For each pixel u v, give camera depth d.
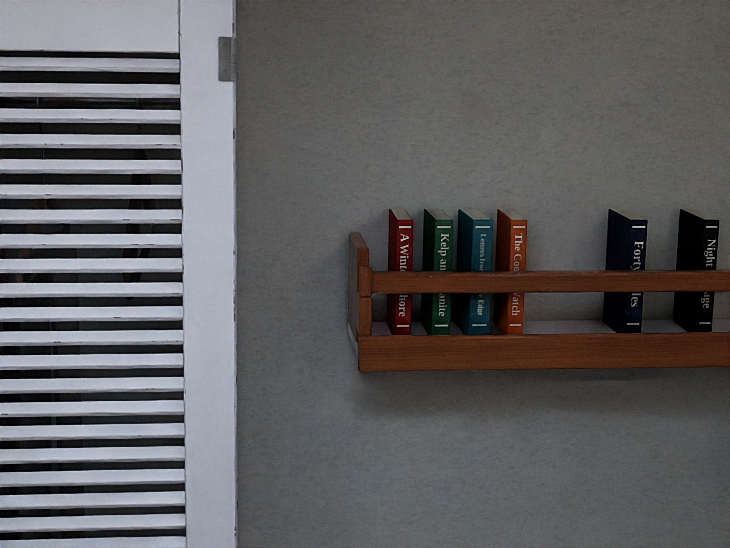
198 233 1.336
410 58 1.901
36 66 1.288
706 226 1.862
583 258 1.988
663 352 1.835
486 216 1.859
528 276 1.813
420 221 1.950
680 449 2.066
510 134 1.938
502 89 1.923
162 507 1.985
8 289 1.333
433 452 2.025
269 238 1.932
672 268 2.005
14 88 1.294
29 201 1.873
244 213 1.921
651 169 1.971
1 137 1.305
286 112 1.898
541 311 1.997
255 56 1.878
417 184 1.939
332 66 1.892
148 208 1.756
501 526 2.061
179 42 1.297
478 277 1.806
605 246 1.987
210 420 1.376
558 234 1.976
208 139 1.318
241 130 1.897
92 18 1.283
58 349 1.558
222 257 1.343
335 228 1.939
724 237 2.004
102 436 1.369
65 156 1.866
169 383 1.370
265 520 2.019
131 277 1.423
